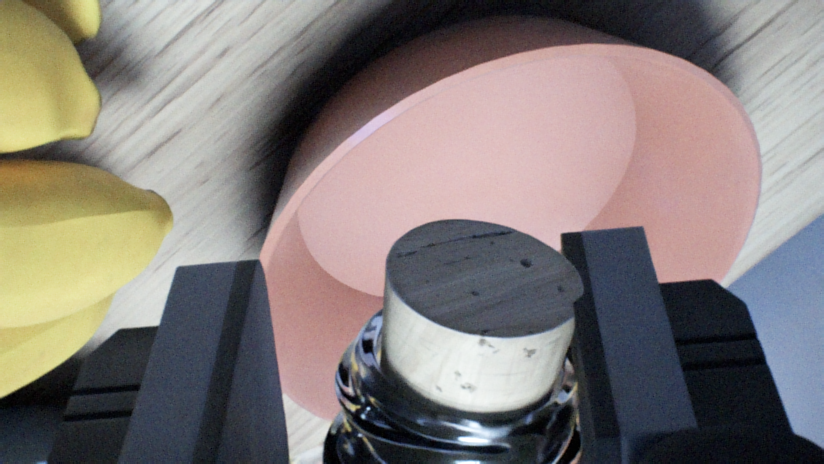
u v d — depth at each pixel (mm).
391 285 139
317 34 450
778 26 499
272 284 461
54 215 372
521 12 466
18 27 359
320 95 464
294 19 444
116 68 438
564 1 468
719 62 501
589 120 492
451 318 136
